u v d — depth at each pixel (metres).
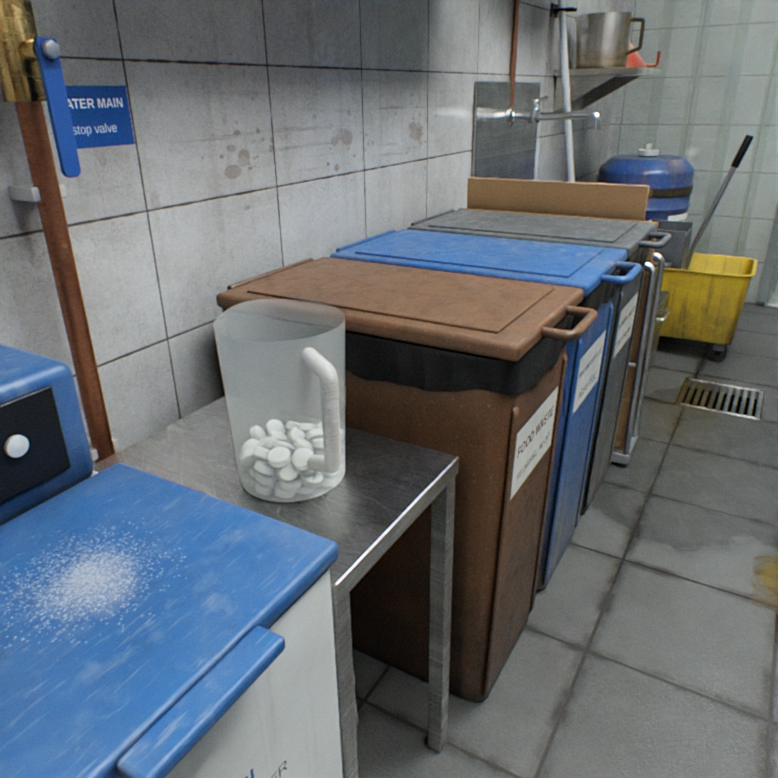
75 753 0.363
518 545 1.072
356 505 0.745
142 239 0.970
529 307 0.941
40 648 0.434
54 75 0.708
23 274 0.825
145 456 0.855
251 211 1.157
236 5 1.037
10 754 0.363
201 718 0.383
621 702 1.115
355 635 1.209
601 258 1.217
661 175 2.683
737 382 2.319
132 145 0.924
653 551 1.478
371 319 0.911
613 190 1.611
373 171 1.469
